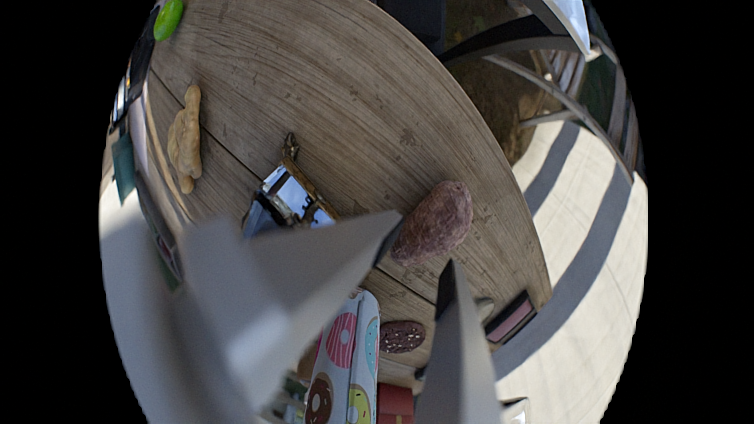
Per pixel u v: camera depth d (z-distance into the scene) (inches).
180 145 3.63
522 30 4.64
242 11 2.85
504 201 5.73
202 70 3.53
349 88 4.52
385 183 5.80
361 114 4.86
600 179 8.75
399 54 4.00
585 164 12.47
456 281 2.56
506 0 14.96
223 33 3.06
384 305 8.74
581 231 12.47
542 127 24.48
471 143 4.95
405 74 4.26
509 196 5.61
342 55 4.07
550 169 21.37
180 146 3.65
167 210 7.20
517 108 26.64
